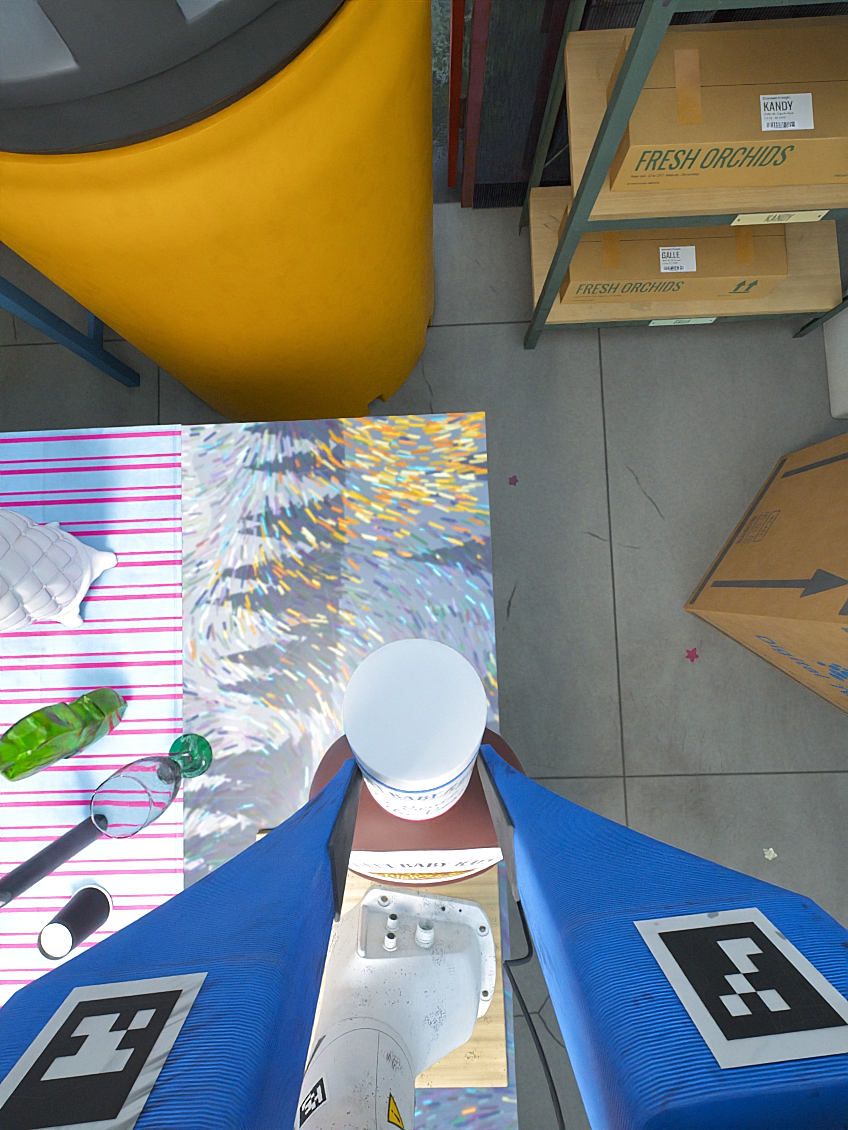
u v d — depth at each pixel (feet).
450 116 4.325
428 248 3.882
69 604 1.952
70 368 5.201
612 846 0.268
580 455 4.988
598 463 4.978
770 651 4.355
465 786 0.501
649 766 4.772
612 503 4.948
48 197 2.046
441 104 5.279
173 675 2.060
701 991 0.174
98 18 1.420
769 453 4.936
